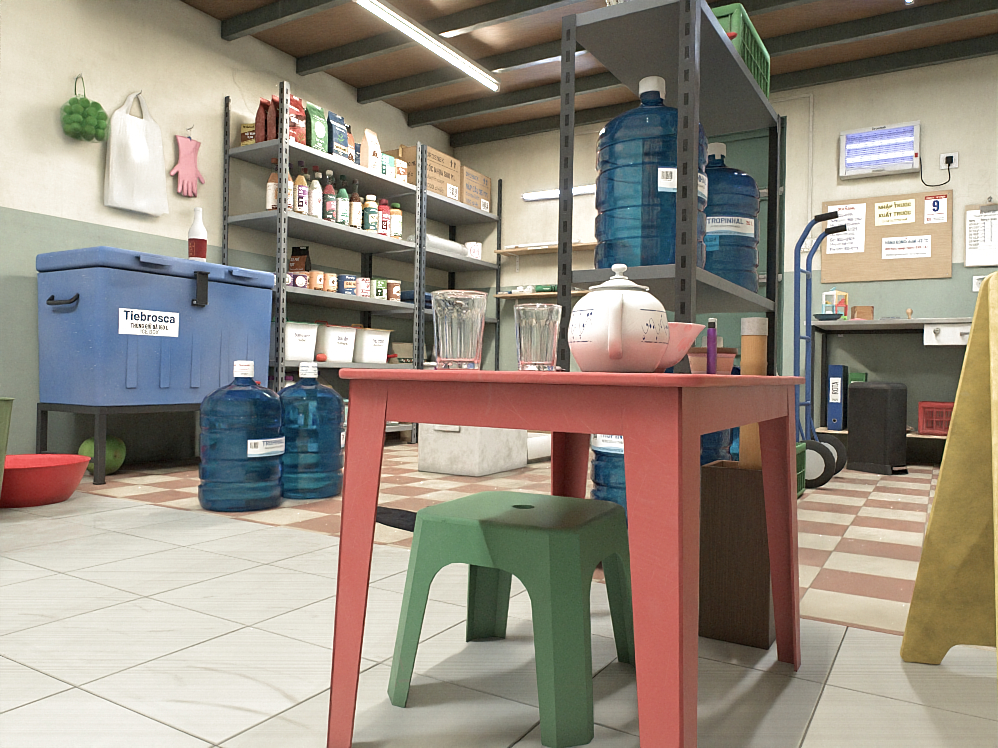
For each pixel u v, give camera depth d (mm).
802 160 4423
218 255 3895
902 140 4098
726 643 1264
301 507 2442
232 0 3670
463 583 1596
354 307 4607
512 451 3469
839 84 4323
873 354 4216
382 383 852
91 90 3307
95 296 2825
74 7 3238
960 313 4000
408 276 5273
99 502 2467
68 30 3217
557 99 4679
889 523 2342
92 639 1232
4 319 3014
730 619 1267
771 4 3463
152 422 3584
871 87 4236
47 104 3146
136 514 2281
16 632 1258
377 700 1023
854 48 4084
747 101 2170
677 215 1589
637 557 686
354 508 866
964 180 3997
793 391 1163
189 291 3138
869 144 4196
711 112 2266
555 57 4057
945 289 4037
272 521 2209
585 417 720
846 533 2180
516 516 1014
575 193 5159
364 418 864
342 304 4411
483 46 4139
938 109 4063
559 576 931
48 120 3151
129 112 3462
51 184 3165
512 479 3166
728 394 815
